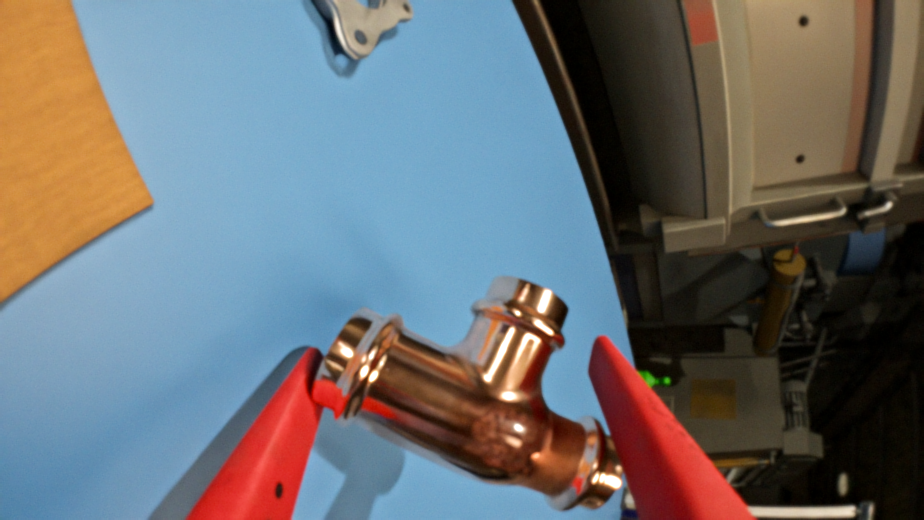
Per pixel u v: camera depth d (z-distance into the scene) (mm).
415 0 208
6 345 53
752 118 578
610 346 96
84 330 72
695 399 2516
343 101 159
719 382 2492
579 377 452
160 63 90
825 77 461
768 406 2151
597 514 573
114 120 77
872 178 509
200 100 103
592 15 576
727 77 493
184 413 94
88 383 71
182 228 100
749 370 2412
